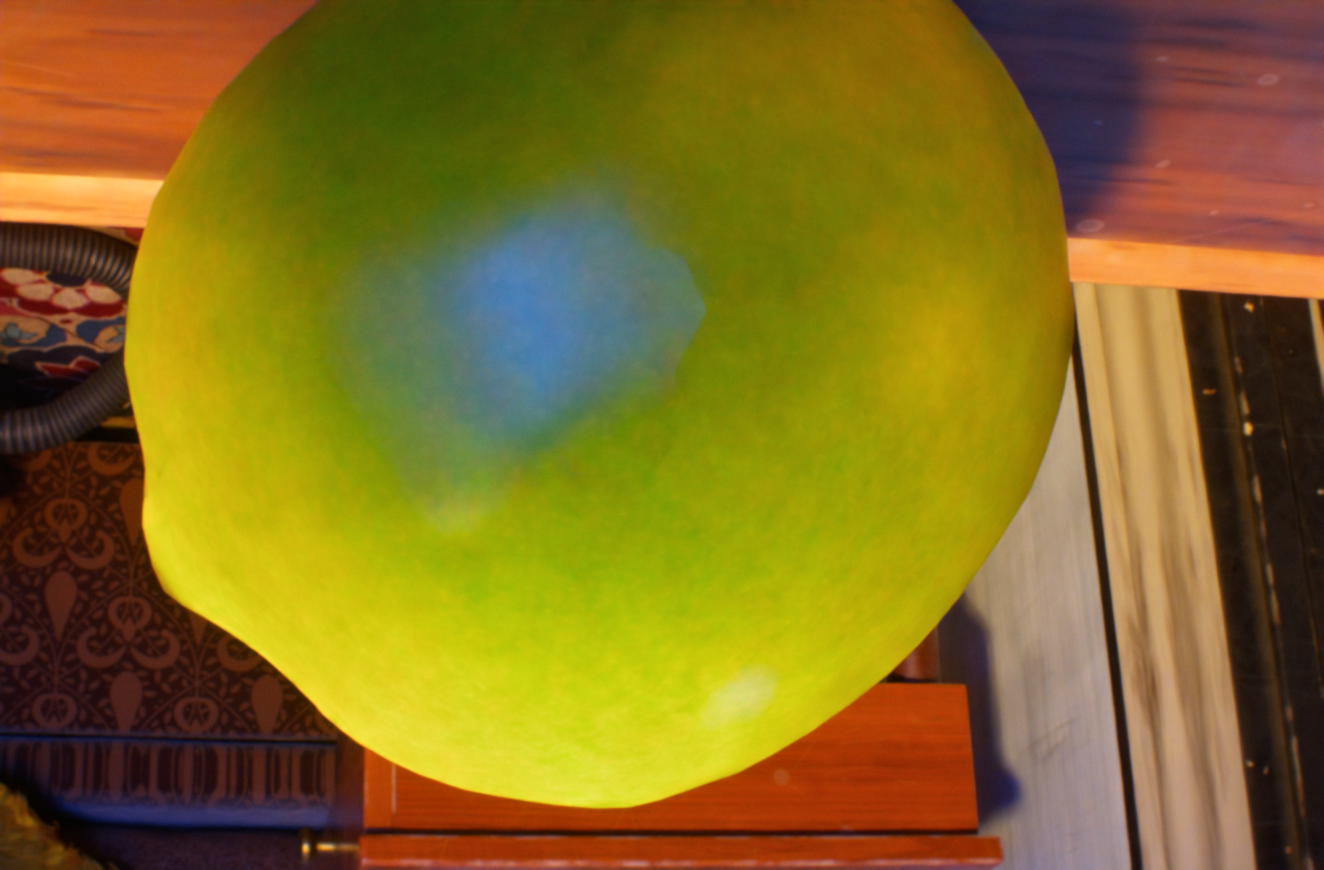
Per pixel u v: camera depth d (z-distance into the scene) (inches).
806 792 54.85
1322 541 56.04
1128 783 52.64
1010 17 7.24
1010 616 61.19
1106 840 53.85
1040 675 58.76
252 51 7.22
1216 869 51.56
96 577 78.48
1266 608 54.75
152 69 7.29
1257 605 54.88
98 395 72.51
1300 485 56.55
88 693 76.77
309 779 77.25
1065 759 56.75
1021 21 7.26
